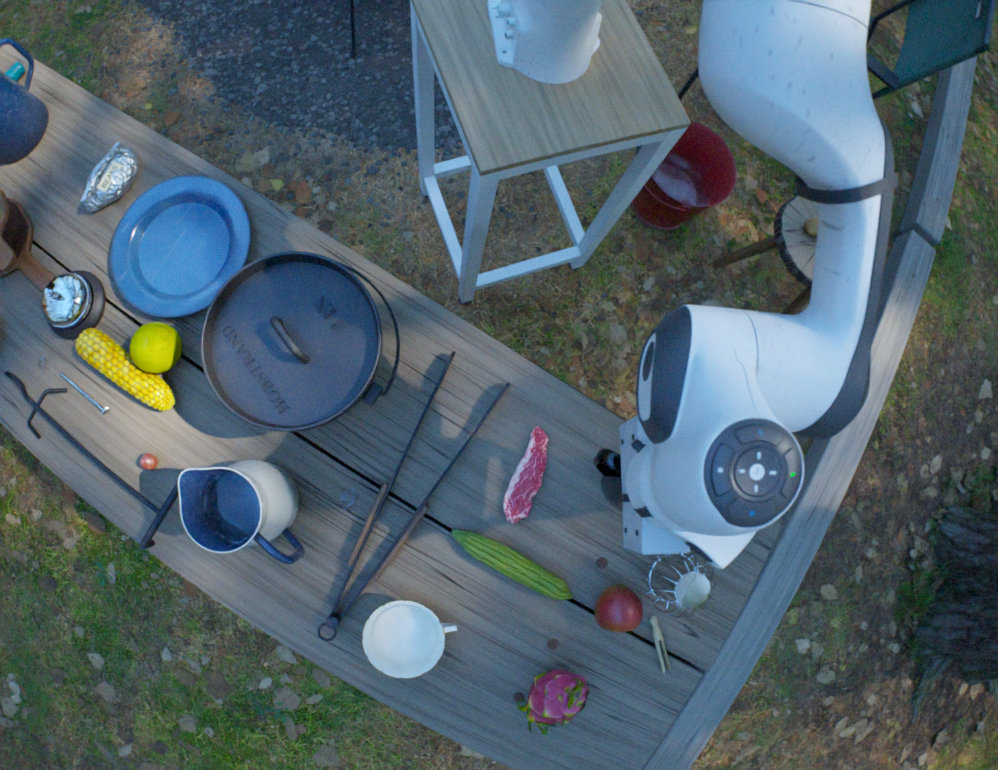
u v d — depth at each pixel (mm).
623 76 886
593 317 1651
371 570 745
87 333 696
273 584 725
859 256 349
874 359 1660
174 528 717
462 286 1451
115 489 713
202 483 618
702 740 1429
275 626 717
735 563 807
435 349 797
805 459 1669
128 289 734
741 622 1490
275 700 1389
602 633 770
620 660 767
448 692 733
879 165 316
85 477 708
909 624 1615
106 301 756
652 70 895
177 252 767
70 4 1588
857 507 1677
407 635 730
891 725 1588
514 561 734
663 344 397
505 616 758
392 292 801
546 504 786
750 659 1478
